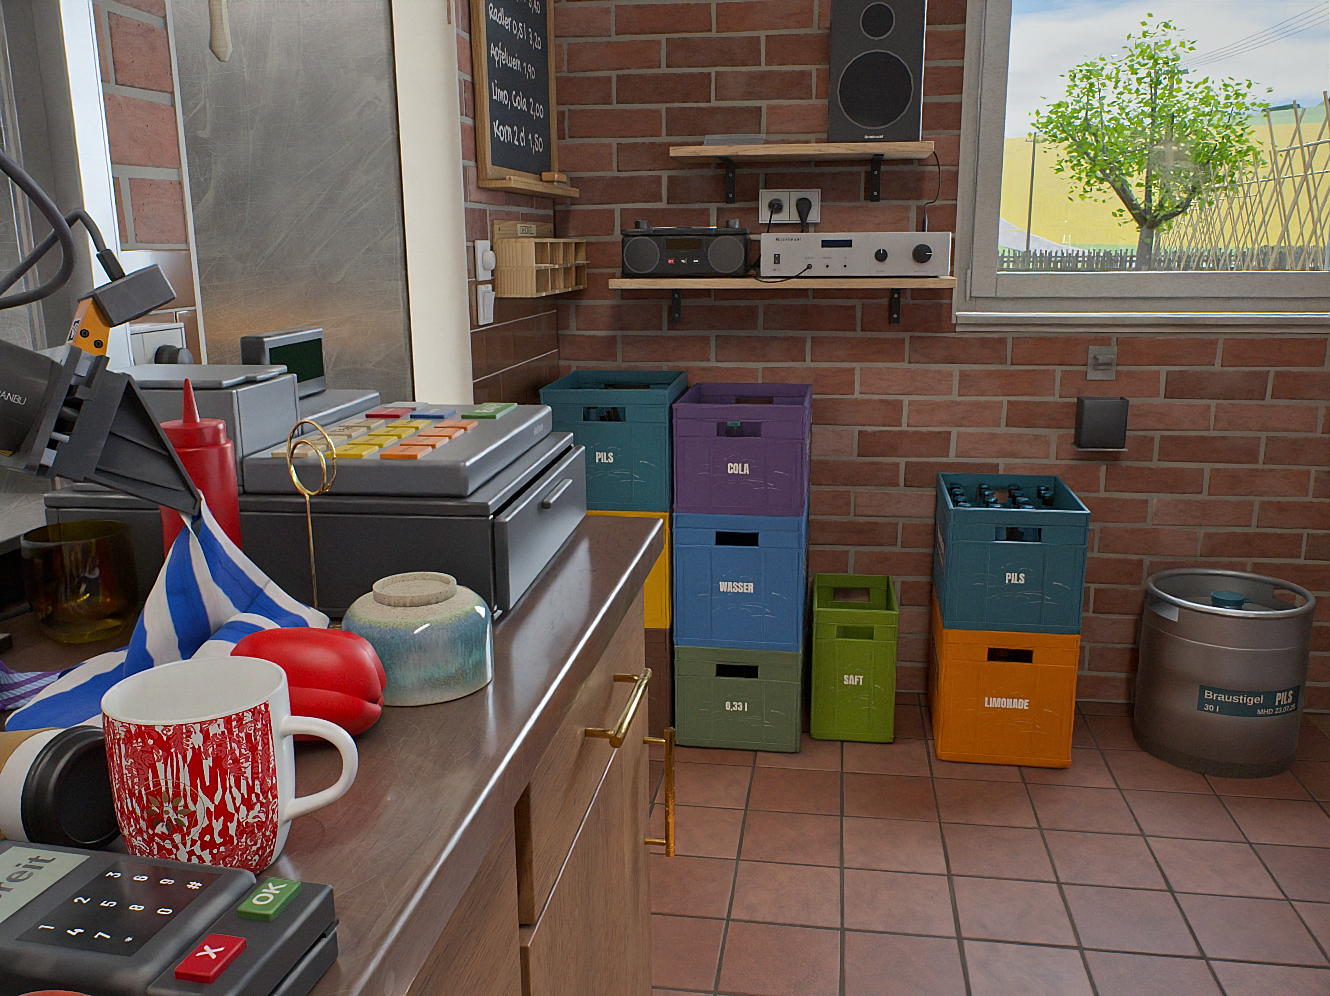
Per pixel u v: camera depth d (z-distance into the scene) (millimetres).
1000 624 2537
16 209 1012
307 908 462
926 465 2908
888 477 2929
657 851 2268
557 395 2572
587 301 2946
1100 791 2499
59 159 1046
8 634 862
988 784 2535
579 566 1074
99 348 658
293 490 909
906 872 2187
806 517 2718
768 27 2727
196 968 417
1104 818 2381
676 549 2617
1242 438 2778
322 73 2209
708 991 1844
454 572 898
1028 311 2864
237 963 426
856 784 2541
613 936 1135
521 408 1168
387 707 750
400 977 510
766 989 1845
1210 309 2798
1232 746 2535
